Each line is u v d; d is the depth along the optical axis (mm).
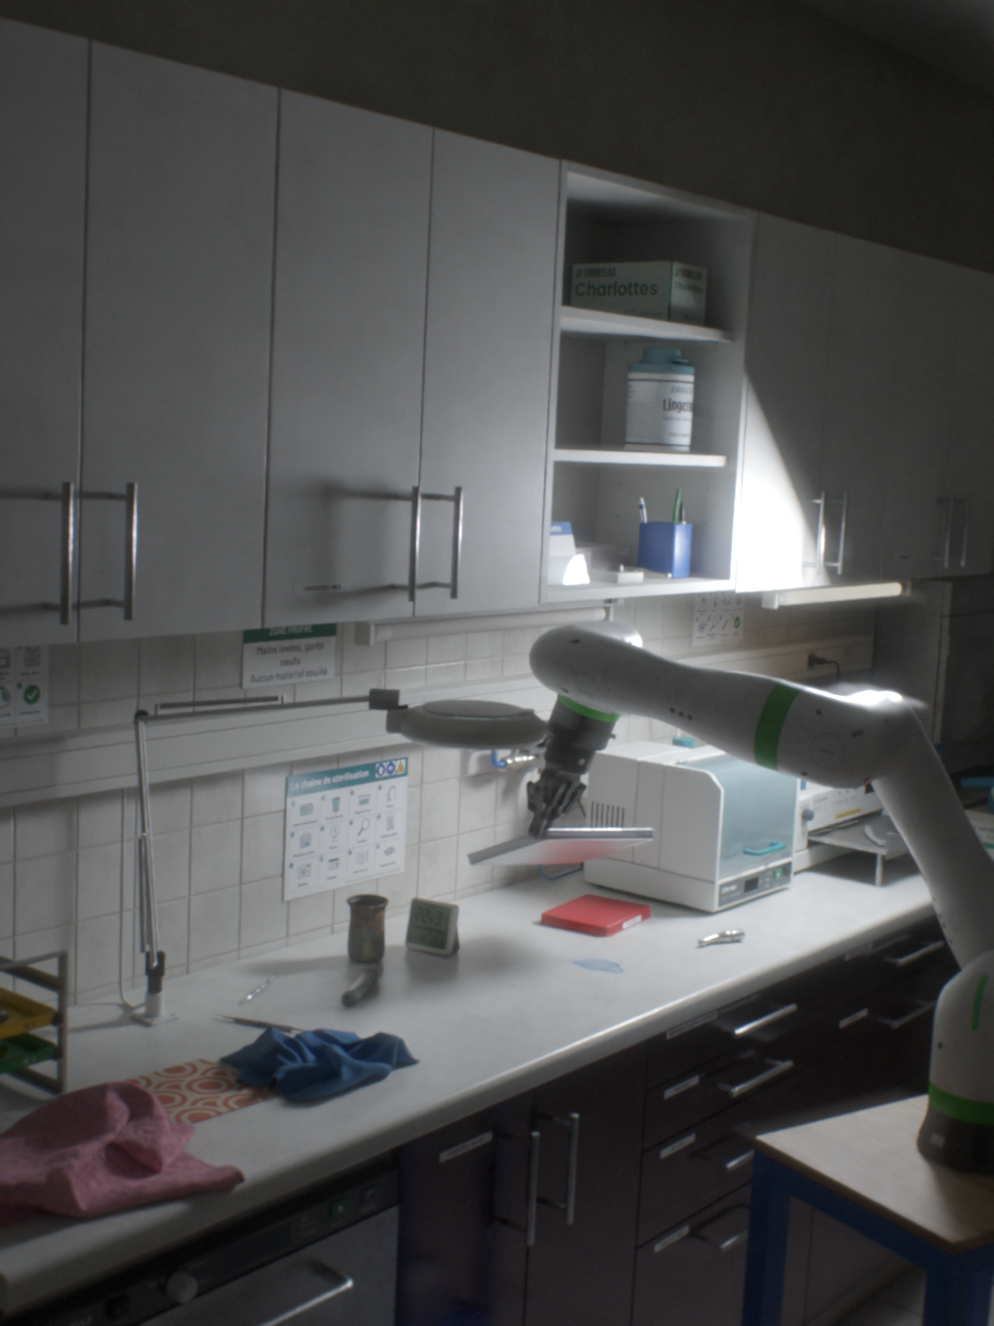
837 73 3980
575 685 2491
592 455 2852
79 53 1952
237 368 2196
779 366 3254
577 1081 2529
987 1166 2225
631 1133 2664
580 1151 2557
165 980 2660
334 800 2914
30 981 2172
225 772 2713
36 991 2471
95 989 2558
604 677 2462
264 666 2751
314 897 2906
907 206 4330
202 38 2517
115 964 2581
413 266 2431
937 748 3809
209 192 2126
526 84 3108
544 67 3142
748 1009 2912
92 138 1981
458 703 2452
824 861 3646
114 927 2572
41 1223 1830
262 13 2601
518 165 2586
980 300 3928
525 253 2623
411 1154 2243
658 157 3456
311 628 2824
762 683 2371
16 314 1929
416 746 3068
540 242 2648
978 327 3936
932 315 3742
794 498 3356
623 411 3325
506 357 2616
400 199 2394
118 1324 1868
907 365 3674
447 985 2703
